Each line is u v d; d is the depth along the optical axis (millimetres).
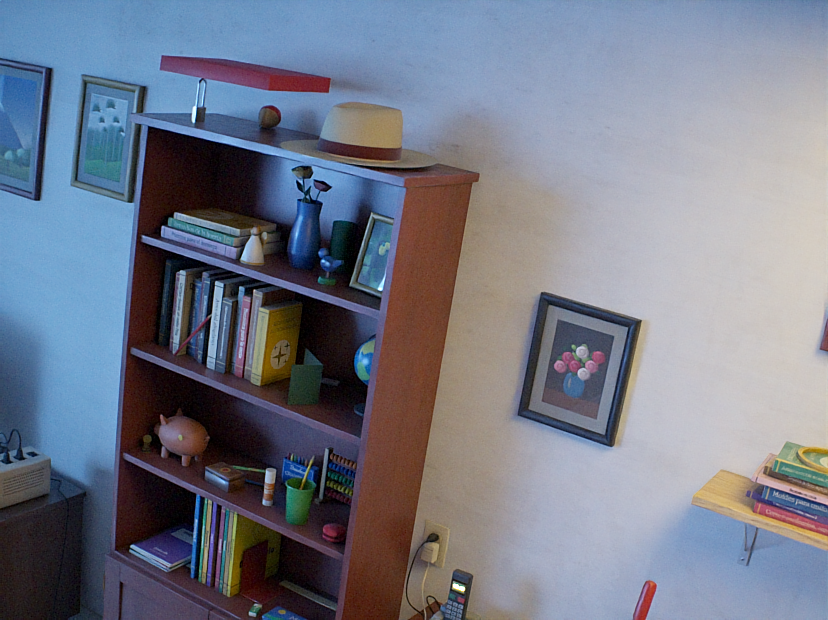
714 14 2154
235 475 2697
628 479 2422
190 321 2705
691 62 2195
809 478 2041
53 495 3169
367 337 2672
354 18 2562
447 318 2550
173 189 2690
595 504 2471
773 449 2250
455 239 2474
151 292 2727
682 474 2358
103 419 3224
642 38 2235
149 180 2605
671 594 2417
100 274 3125
